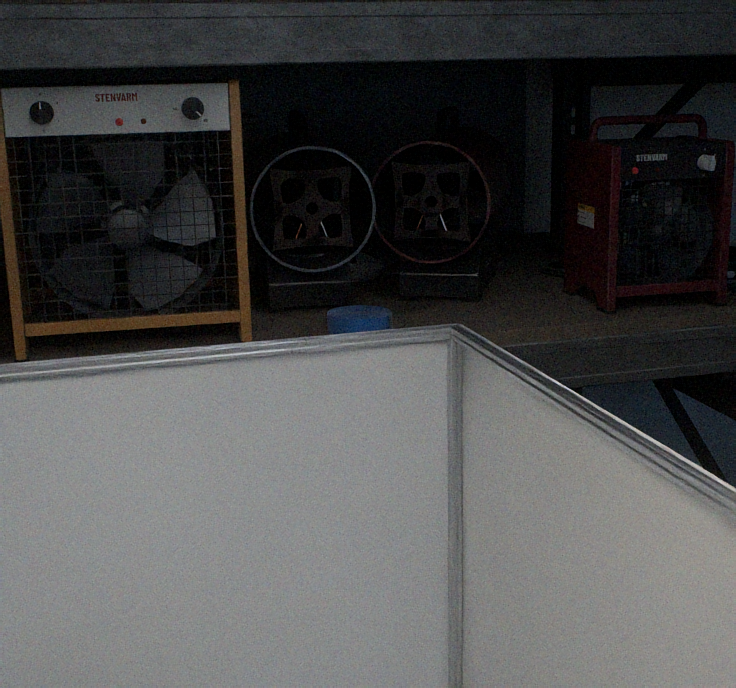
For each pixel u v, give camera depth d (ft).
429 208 7.246
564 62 10.088
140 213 6.295
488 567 6.123
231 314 6.519
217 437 5.983
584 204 7.443
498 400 5.760
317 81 10.370
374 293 8.006
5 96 5.961
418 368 6.229
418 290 7.683
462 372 6.237
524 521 5.574
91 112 6.077
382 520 6.391
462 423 6.313
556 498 5.180
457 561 6.538
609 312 7.225
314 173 6.965
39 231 6.398
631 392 12.130
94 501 5.870
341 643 6.505
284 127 10.389
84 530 5.892
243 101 10.230
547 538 5.321
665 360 7.207
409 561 6.506
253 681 6.397
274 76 10.252
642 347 7.137
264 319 7.264
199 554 6.114
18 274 6.194
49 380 5.651
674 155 7.069
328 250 7.544
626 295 7.230
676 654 4.256
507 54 6.418
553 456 5.170
